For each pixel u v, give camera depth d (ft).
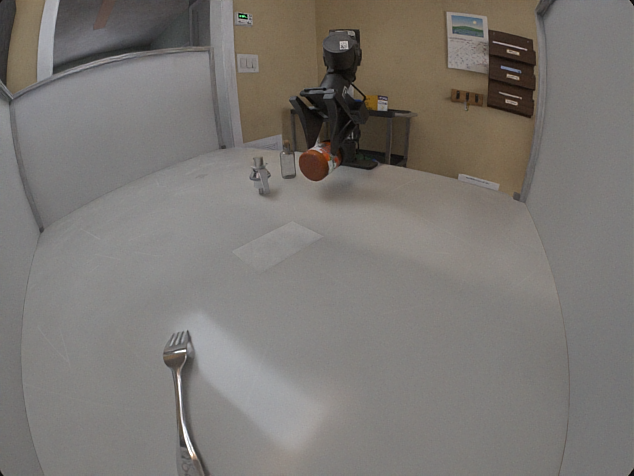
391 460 0.382
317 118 1.545
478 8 2.561
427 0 3.085
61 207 1.815
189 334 0.725
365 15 4.060
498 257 1.006
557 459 0.188
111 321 0.728
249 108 4.384
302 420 0.496
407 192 1.726
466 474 0.296
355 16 4.194
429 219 1.360
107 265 1.055
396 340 0.697
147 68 2.182
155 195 1.988
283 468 0.381
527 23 2.062
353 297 0.872
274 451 0.420
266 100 4.656
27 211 1.236
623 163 0.288
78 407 0.373
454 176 4.967
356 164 2.272
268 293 0.905
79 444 0.262
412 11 3.444
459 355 0.612
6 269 0.564
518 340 0.599
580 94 0.531
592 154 0.516
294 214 1.464
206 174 2.402
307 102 5.740
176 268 1.041
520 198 1.602
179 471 0.310
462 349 0.628
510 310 0.719
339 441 0.443
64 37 3.254
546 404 0.365
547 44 0.775
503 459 0.289
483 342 0.632
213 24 3.103
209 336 0.725
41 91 1.039
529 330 0.619
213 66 2.961
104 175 2.262
